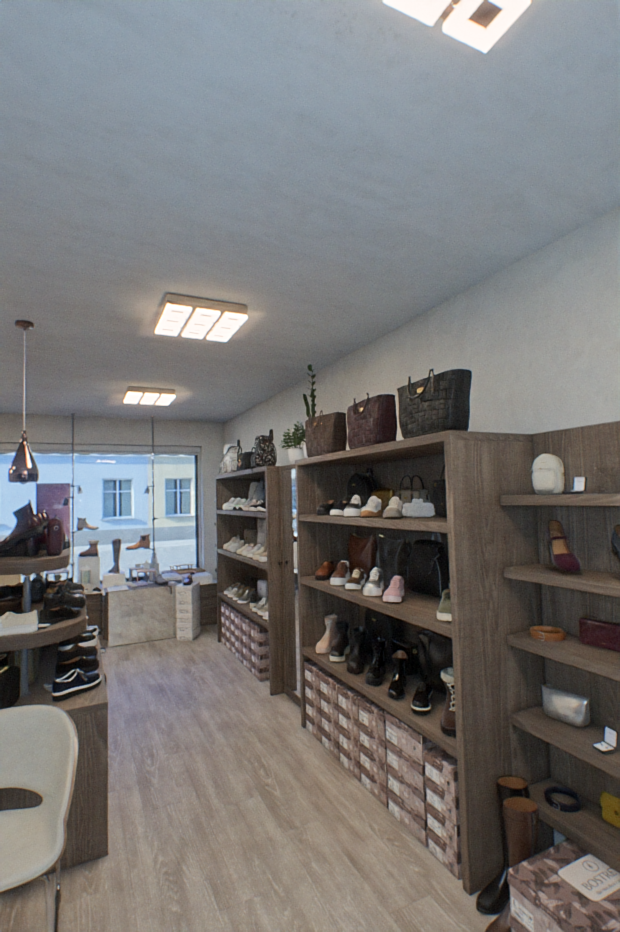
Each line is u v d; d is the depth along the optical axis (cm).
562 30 116.8
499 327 244.5
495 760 203.2
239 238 206.7
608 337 194.1
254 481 571.0
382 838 226.8
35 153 153.2
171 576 609.3
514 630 212.4
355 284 255.0
